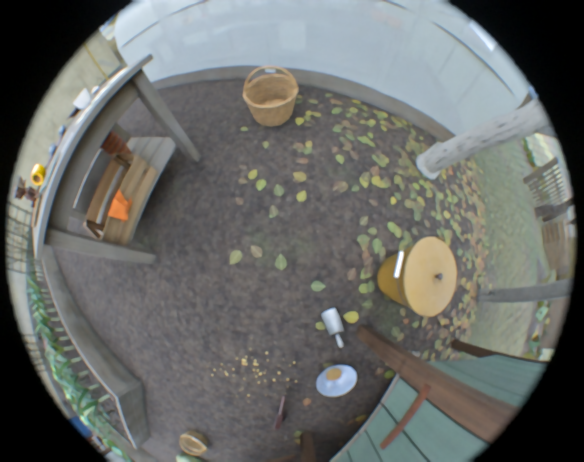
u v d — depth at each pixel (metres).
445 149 0.621
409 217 0.875
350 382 0.663
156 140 0.770
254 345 0.761
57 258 0.827
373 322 0.776
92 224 0.544
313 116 1.007
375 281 0.814
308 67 0.905
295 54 0.803
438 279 0.503
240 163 0.937
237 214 0.880
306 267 0.831
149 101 0.410
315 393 0.704
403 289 0.533
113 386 0.426
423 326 0.754
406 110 0.932
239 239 0.857
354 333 0.768
